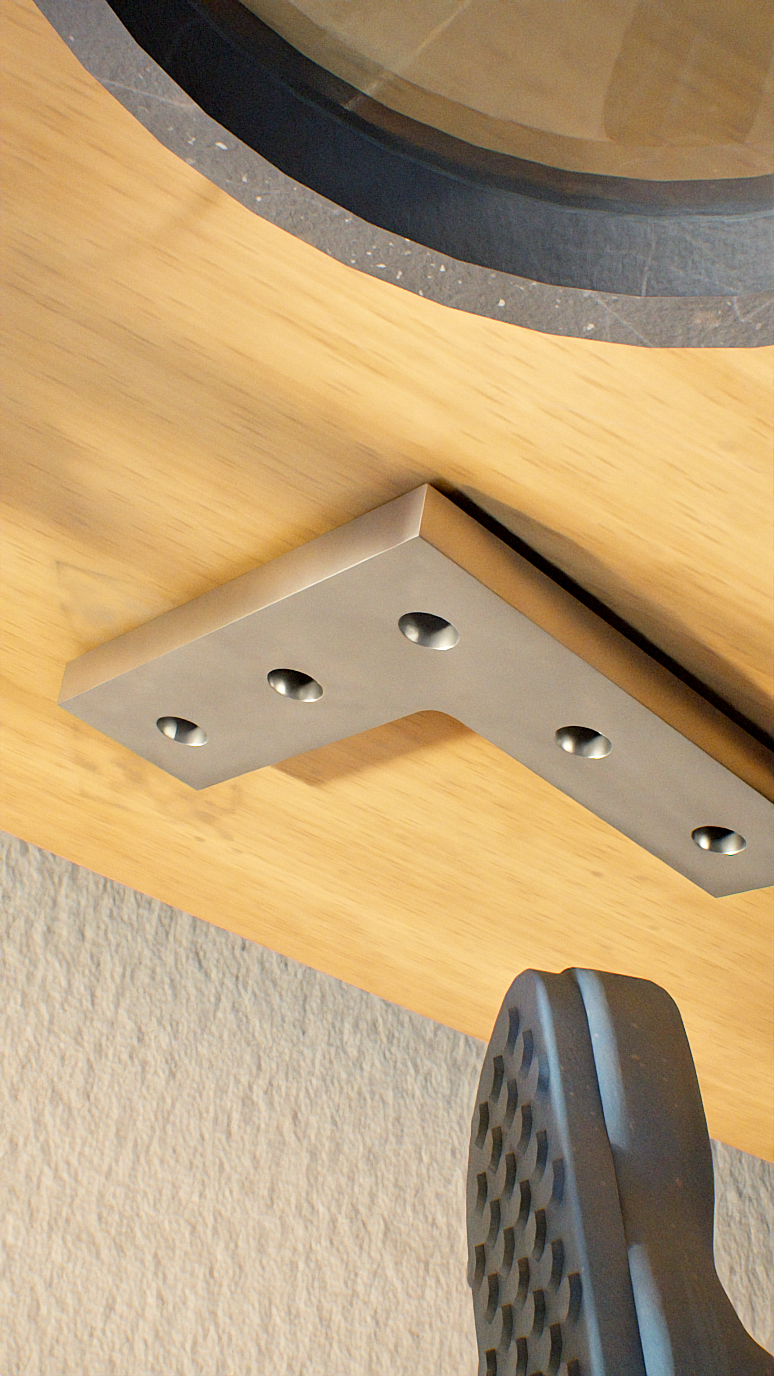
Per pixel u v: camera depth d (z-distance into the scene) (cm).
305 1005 29.2
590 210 12.0
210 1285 27.5
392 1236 29.0
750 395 14.1
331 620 17.2
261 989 29.0
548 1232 13.5
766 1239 31.9
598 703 17.3
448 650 17.2
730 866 19.5
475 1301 15.0
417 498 15.9
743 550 15.9
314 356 15.1
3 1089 26.9
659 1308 12.5
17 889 27.7
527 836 21.6
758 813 18.4
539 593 16.5
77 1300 26.6
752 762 18.1
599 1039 14.1
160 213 14.0
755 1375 12.3
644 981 14.9
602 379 14.4
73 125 13.4
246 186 11.8
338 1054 29.3
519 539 16.5
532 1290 13.6
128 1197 27.3
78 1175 27.1
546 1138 13.8
